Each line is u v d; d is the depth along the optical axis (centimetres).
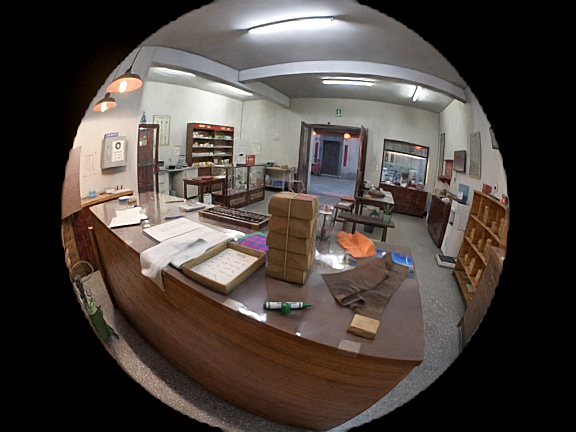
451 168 371.0
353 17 150.6
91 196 171.6
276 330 45.1
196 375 86.0
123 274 90.6
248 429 60.6
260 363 52.6
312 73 344.4
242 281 61.8
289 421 63.9
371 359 36.1
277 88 547.2
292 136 682.0
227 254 75.7
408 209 538.4
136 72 189.9
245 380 61.0
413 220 498.2
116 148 198.3
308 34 226.5
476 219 181.1
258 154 752.0
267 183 712.5
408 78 266.9
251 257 75.2
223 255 74.6
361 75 312.5
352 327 42.9
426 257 290.7
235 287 58.5
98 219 97.6
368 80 386.6
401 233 396.9
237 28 206.2
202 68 309.2
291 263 61.9
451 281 215.6
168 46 214.3
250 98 678.1
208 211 119.5
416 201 522.9
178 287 60.1
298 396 51.1
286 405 56.8
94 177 188.2
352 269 70.4
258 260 69.6
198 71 306.0
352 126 591.8
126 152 232.1
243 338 52.0
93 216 107.2
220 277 61.1
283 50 293.7
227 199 448.1
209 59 314.1
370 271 67.2
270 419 71.5
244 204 510.6
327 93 553.9
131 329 120.2
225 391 76.0
